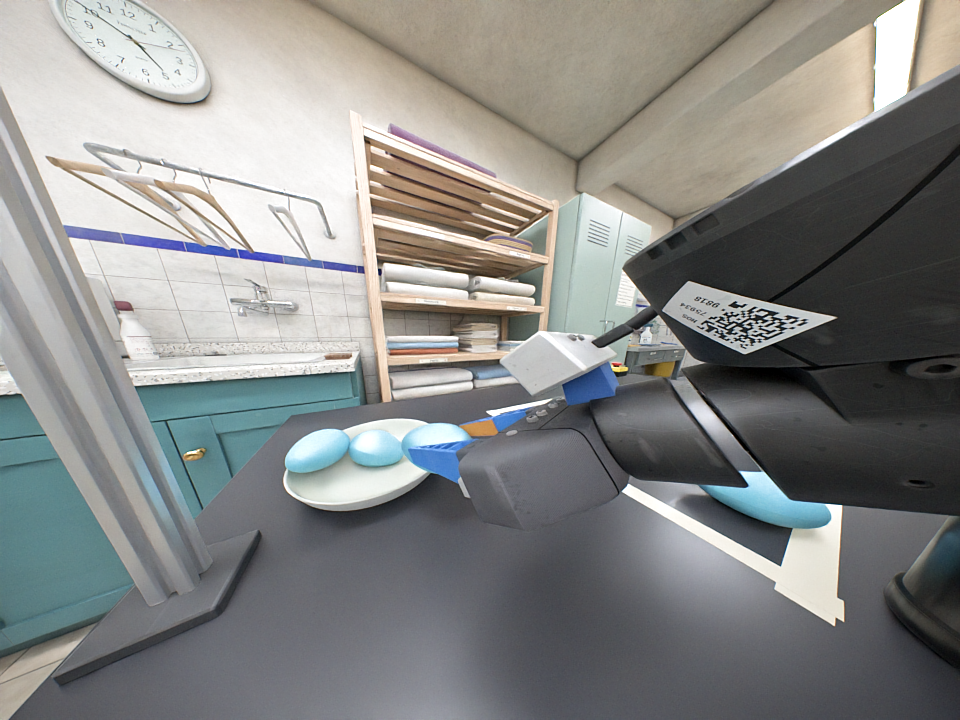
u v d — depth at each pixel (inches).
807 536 7.08
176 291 31.33
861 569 6.08
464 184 34.68
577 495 2.69
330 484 9.47
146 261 29.49
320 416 17.88
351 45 33.83
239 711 3.79
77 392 3.84
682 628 4.86
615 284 47.71
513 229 48.68
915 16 31.36
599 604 5.30
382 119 37.70
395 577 5.90
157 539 4.80
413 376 37.66
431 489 9.30
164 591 5.12
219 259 32.56
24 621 17.54
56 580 17.96
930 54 36.72
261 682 4.11
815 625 4.91
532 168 53.30
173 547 4.99
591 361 2.88
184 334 32.68
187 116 28.32
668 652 4.49
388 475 10.08
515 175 51.63
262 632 4.81
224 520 7.74
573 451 2.84
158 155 27.99
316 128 34.16
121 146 26.61
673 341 93.25
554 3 31.04
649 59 37.33
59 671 4.04
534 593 5.53
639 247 48.58
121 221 27.84
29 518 16.57
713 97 37.33
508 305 40.25
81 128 25.14
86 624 20.56
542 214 41.47
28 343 3.54
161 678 4.16
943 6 31.38
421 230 30.25
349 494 8.87
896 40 33.63
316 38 31.96
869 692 3.98
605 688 4.03
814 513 6.61
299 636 4.74
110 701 3.90
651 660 4.38
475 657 4.43
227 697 3.94
